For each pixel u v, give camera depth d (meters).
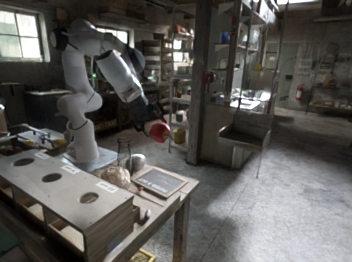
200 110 2.751
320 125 5.215
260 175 2.797
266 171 2.905
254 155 3.394
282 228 1.909
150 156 3.232
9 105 3.090
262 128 2.517
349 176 2.854
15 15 3.076
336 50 5.877
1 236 1.534
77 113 1.135
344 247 1.740
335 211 2.159
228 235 1.811
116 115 4.301
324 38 5.980
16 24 3.108
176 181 1.093
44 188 0.750
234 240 1.762
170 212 0.892
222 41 2.745
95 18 3.966
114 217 0.672
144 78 5.454
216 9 2.665
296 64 6.478
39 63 3.314
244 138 2.534
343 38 5.773
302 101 6.631
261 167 3.012
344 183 2.679
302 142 4.033
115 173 0.953
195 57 2.580
